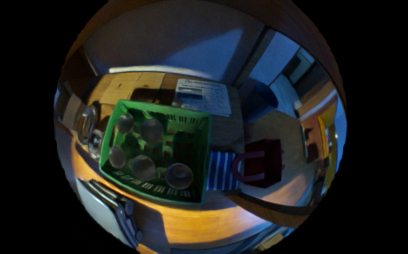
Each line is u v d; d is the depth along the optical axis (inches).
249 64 15.53
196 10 8.60
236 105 19.45
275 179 12.85
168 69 22.90
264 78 21.01
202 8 8.13
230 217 12.80
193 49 17.27
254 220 11.43
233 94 20.81
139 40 13.45
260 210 5.17
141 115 13.54
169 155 12.36
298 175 19.63
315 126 23.21
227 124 16.92
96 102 12.85
